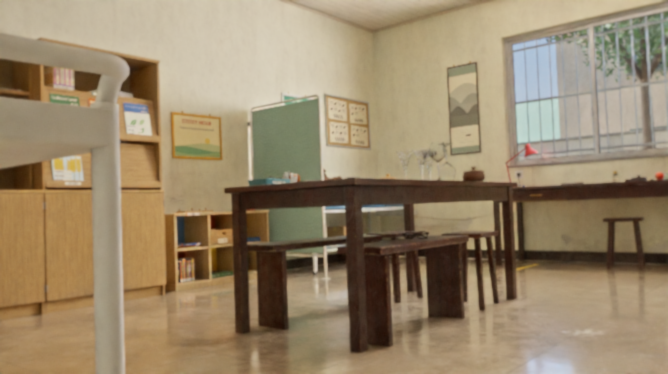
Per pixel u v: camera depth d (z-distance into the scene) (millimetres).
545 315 3146
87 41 4540
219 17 5560
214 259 5341
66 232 3901
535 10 6130
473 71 6570
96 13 4609
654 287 3979
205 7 5438
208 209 5347
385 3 6510
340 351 2520
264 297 3110
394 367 2239
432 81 6916
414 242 2763
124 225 4225
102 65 580
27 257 3703
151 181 4435
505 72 6411
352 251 2501
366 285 2638
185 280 4768
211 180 5390
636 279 4398
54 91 3977
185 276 4770
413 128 7081
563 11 5946
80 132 619
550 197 5376
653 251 5413
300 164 5324
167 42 5100
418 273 3898
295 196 2733
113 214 644
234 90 5657
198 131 5295
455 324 2997
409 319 3172
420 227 7012
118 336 642
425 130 6974
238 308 2968
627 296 3656
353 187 2499
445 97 6804
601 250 5703
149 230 4379
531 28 6157
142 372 2299
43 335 3099
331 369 2243
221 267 5312
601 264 5485
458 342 2605
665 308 3220
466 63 6635
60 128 603
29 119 580
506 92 6405
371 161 7312
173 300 4186
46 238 3799
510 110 6378
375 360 2351
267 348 2623
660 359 2216
